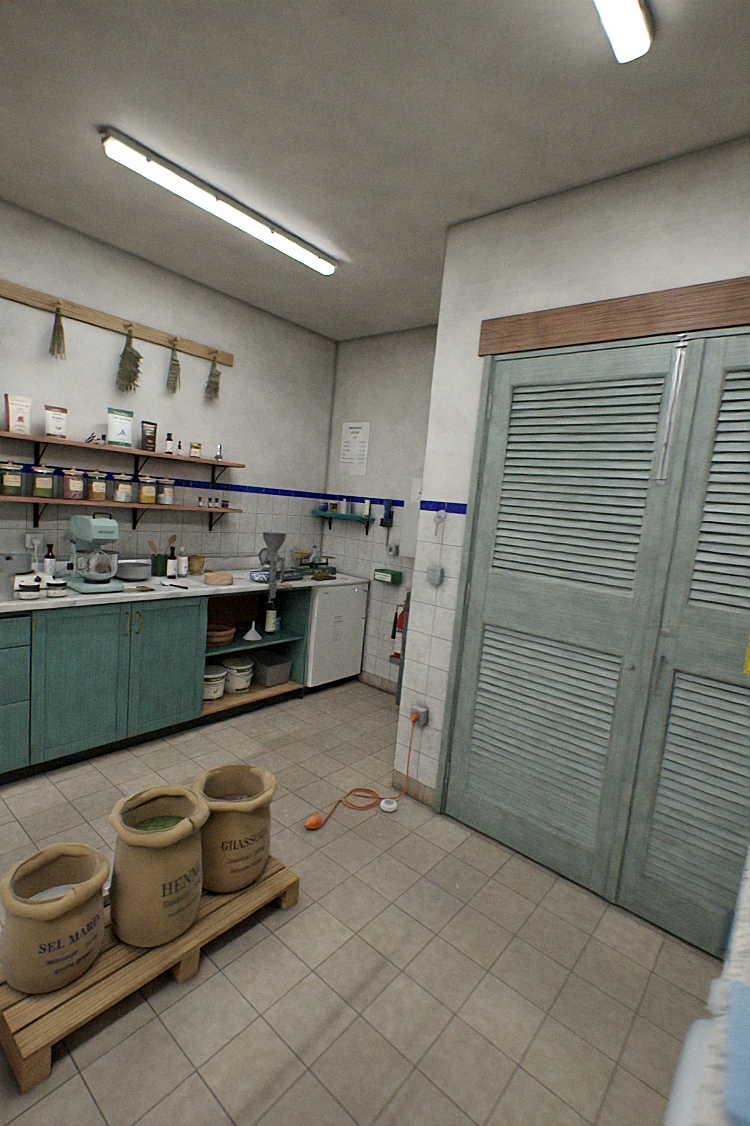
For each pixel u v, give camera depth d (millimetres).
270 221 2491
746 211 1688
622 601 1970
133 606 2709
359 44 1479
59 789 2440
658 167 1845
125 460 3147
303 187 2191
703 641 1806
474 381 2338
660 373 1863
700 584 1818
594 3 1299
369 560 4163
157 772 2659
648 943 1859
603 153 1823
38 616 2377
